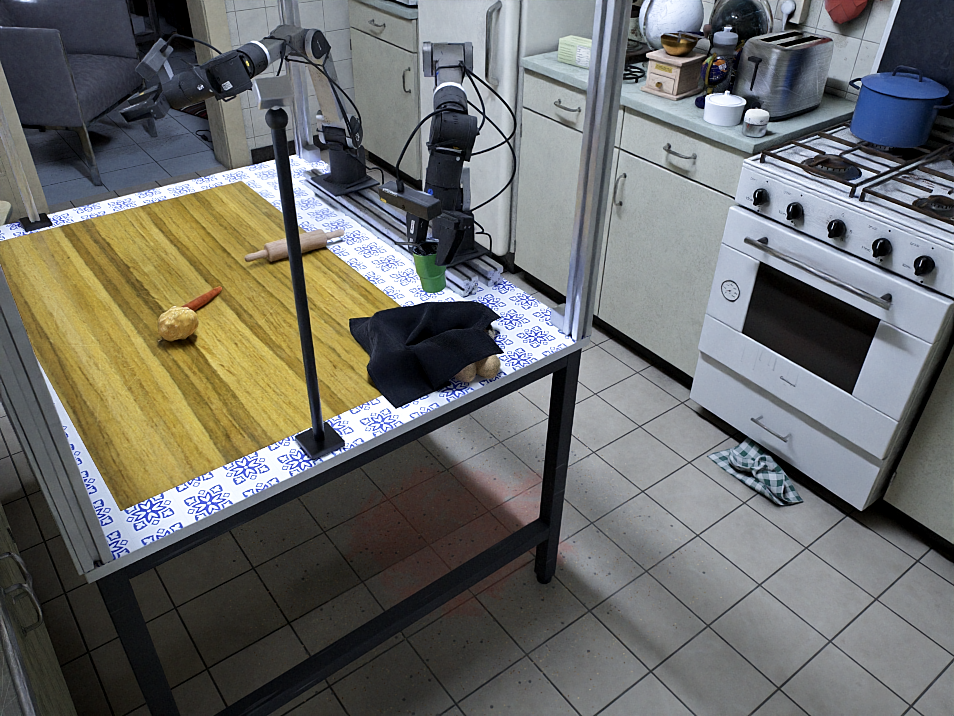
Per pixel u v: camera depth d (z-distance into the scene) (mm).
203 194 2019
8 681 766
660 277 2492
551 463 1727
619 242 2587
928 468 1971
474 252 1701
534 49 2700
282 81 931
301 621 1863
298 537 2070
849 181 1933
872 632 1872
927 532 2101
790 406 2166
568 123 2587
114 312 1566
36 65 3476
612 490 2233
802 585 1979
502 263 3240
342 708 1690
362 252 1789
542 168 2772
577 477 2272
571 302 1489
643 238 2493
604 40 1199
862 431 1989
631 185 2455
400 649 1809
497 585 1959
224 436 1277
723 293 2197
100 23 3929
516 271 3211
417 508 2162
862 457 2036
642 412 2515
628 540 2085
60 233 1831
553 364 1523
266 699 1473
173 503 1158
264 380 1399
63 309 1571
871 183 1926
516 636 1843
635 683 1752
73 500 999
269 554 2023
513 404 2534
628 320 2684
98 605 1887
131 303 1594
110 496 1167
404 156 3764
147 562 1124
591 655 1806
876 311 1845
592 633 1853
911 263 1755
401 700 1708
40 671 1220
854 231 1838
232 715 1446
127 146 4234
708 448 2384
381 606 1902
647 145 2347
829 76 2373
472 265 1693
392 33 3481
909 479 2025
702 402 2436
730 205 2180
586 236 1388
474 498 2197
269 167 2171
